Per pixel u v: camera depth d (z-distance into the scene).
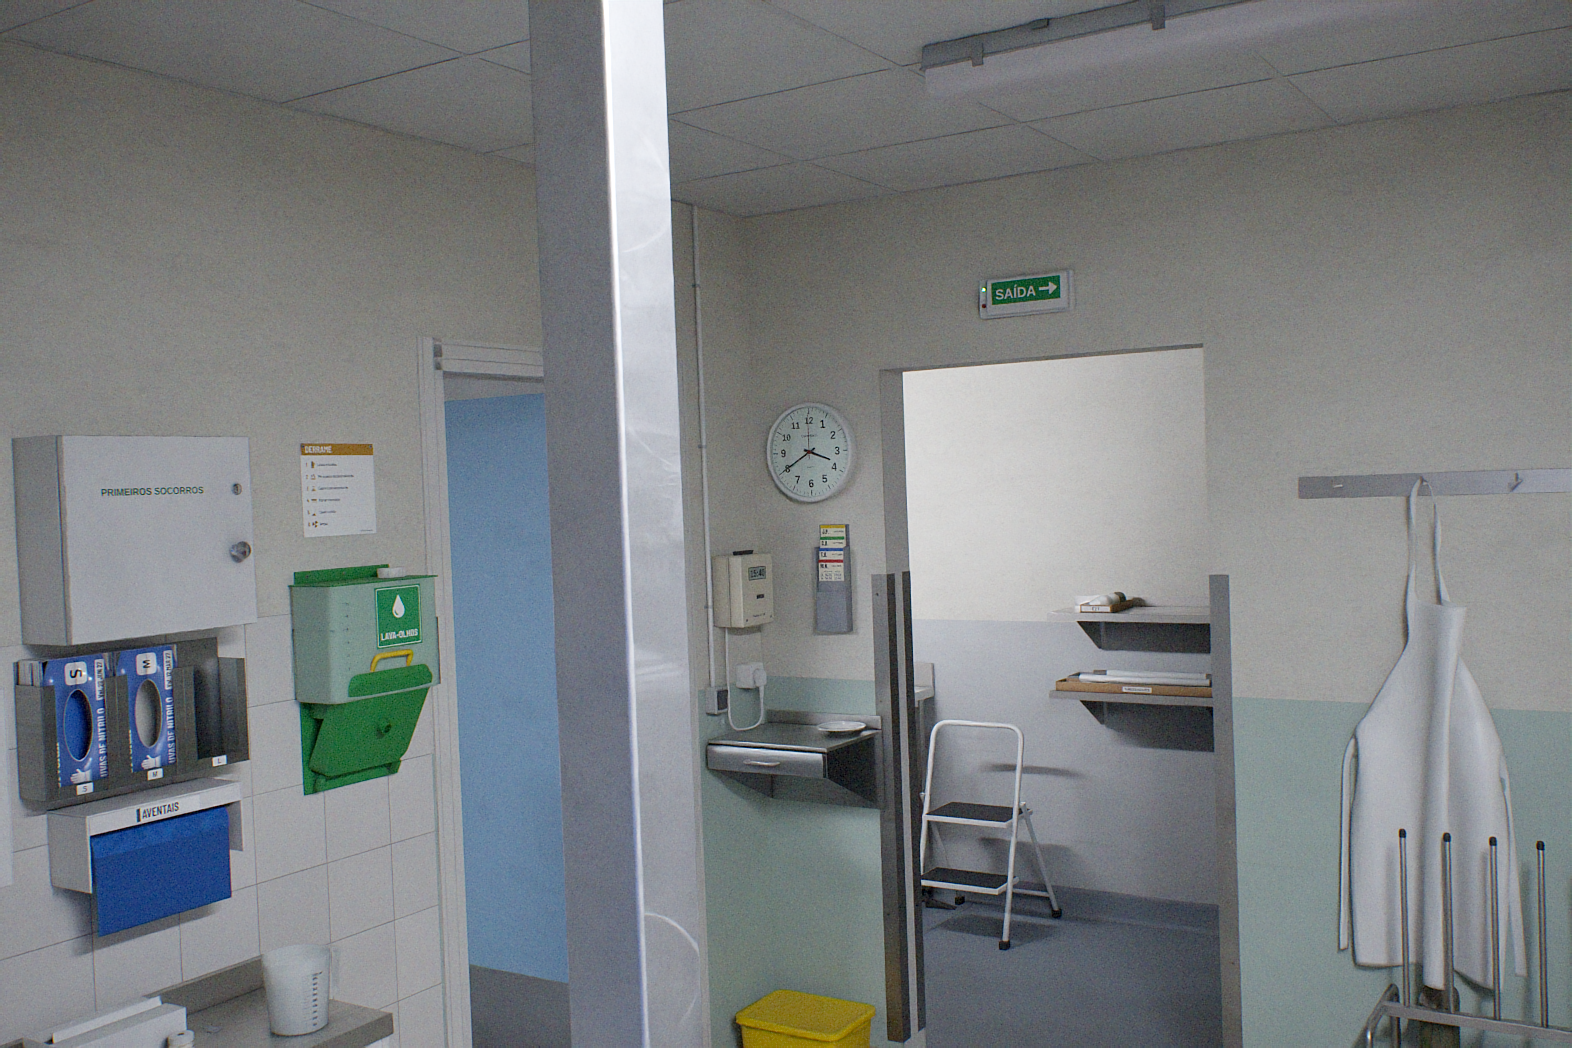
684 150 3.609
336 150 3.191
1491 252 3.433
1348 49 2.945
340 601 3.171
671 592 0.894
